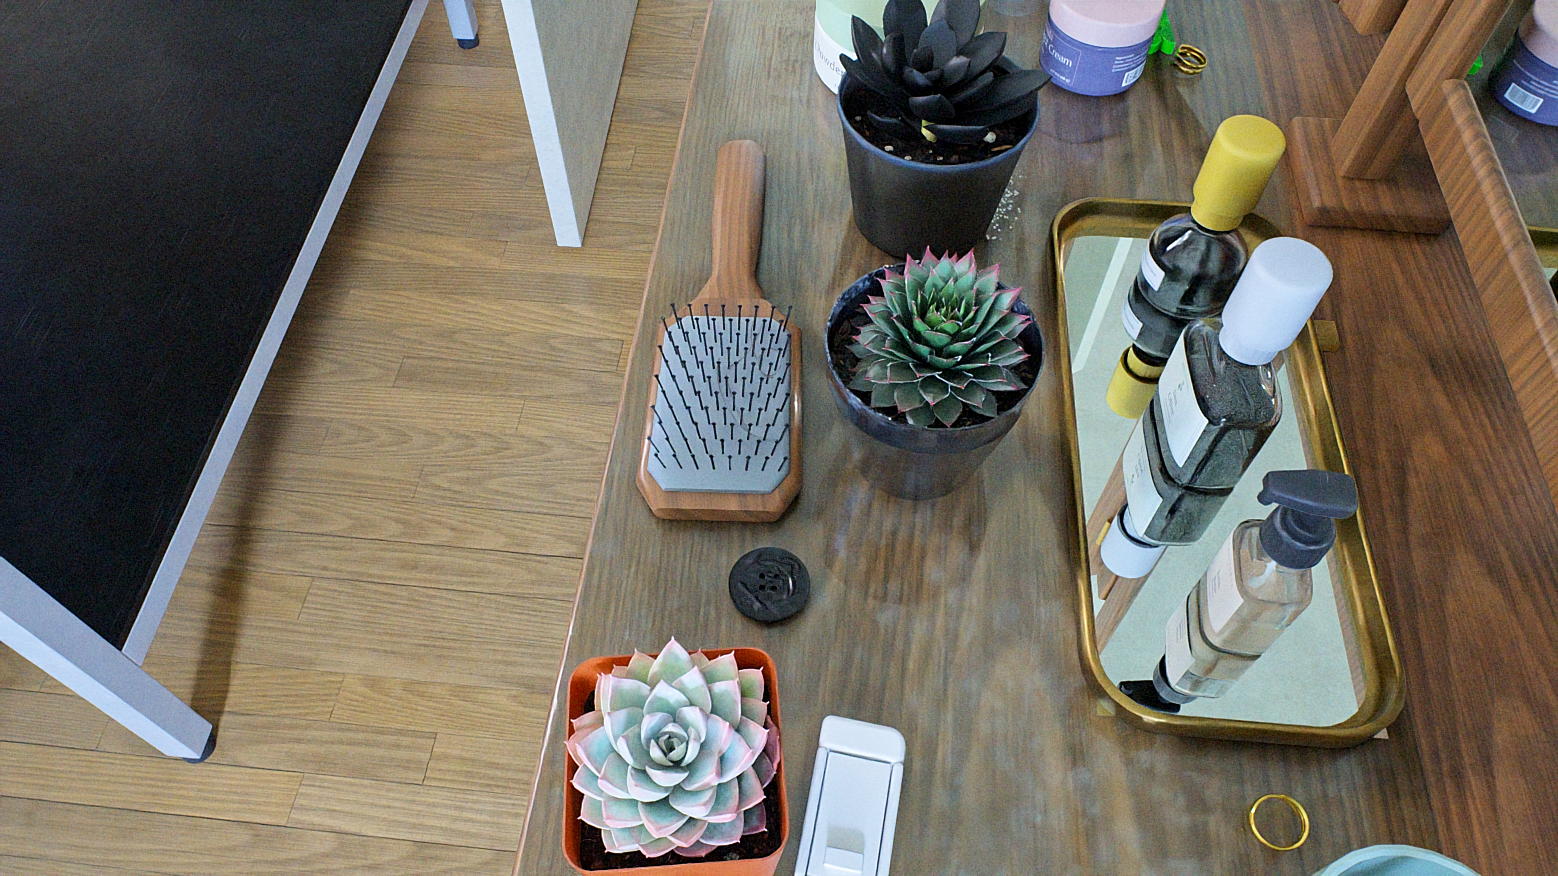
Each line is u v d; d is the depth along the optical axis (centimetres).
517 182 167.7
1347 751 43.0
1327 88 66.2
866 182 53.9
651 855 32.7
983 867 40.5
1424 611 46.4
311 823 112.9
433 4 193.9
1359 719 42.7
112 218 130.9
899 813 41.6
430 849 111.4
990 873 40.4
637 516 49.1
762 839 35.0
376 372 146.6
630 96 179.4
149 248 128.1
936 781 42.3
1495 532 48.6
